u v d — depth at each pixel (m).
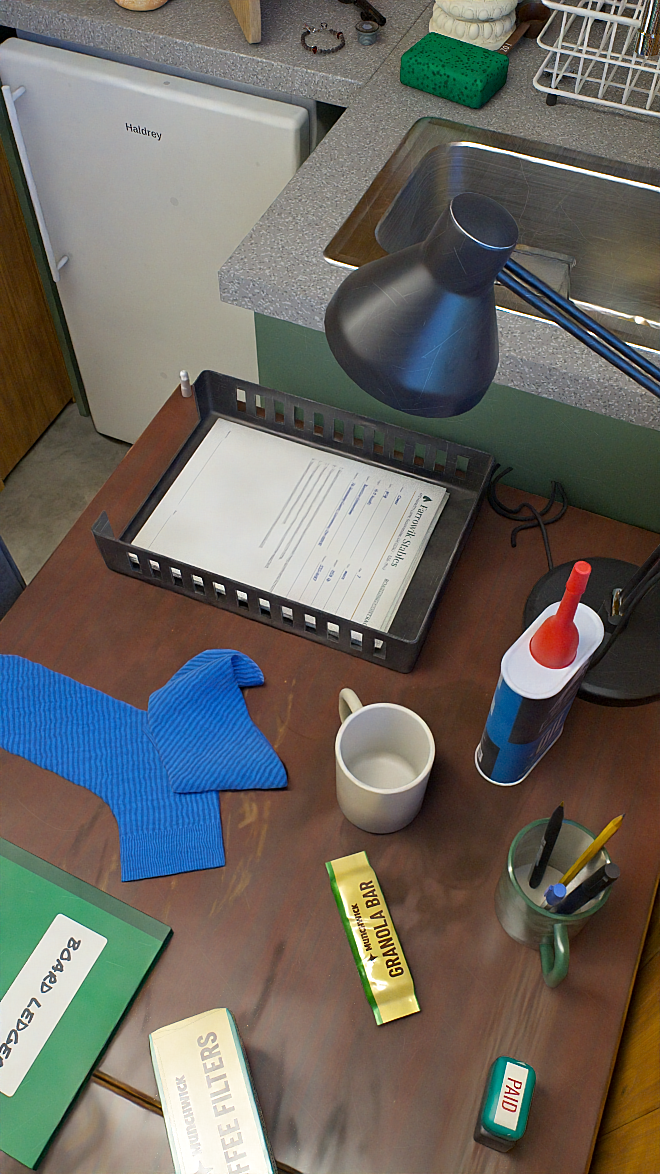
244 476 1.083
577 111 1.242
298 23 1.367
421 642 0.942
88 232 1.653
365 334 0.679
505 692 0.771
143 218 1.579
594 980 0.790
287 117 1.346
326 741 0.910
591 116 1.235
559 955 0.722
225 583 0.943
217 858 0.840
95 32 1.381
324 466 1.093
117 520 1.058
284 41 1.337
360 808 0.819
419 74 1.245
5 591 1.015
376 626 0.972
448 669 0.955
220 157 1.428
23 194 1.737
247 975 0.790
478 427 1.073
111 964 0.780
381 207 1.116
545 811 0.872
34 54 1.437
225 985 0.785
